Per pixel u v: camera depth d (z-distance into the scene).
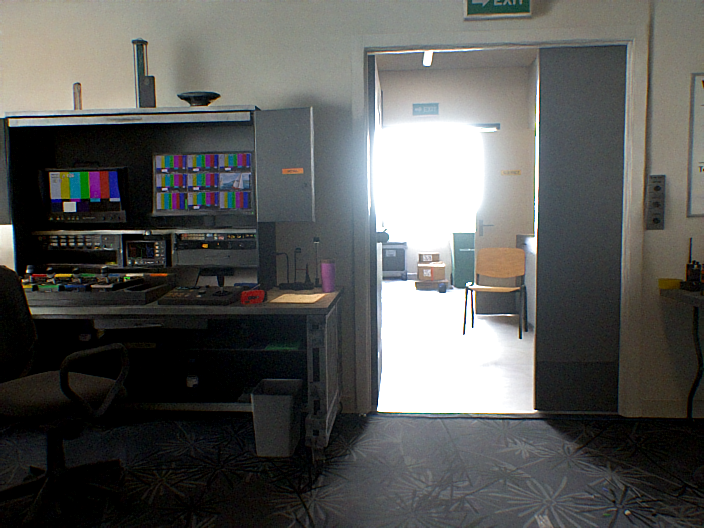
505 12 3.274
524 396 3.856
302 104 3.458
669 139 3.309
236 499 2.503
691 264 3.135
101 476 2.743
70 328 3.650
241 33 3.452
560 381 3.523
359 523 2.295
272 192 3.022
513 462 2.838
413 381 4.236
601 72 3.360
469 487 2.584
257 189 3.044
